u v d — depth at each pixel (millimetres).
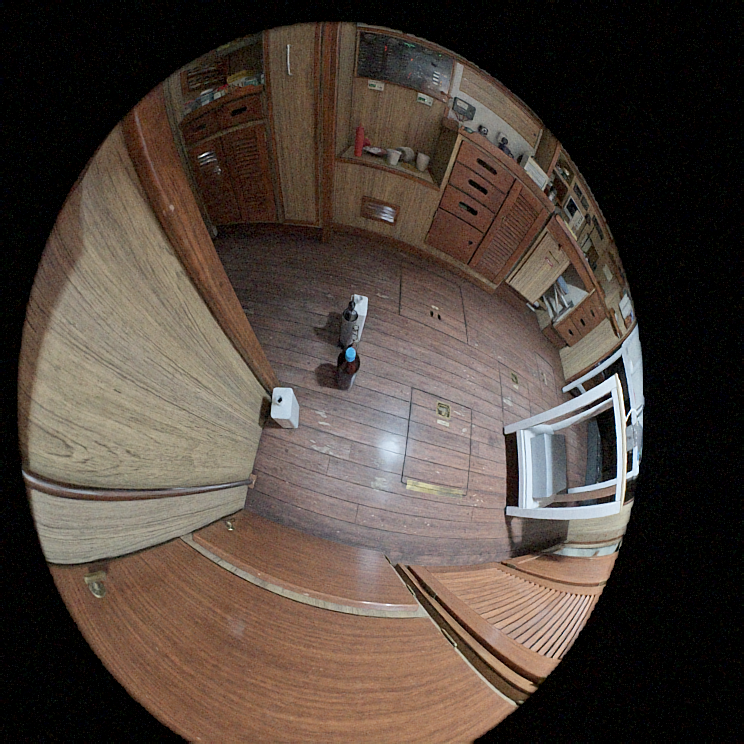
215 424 422
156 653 51
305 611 241
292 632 186
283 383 819
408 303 966
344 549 566
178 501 302
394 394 821
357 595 320
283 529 585
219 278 280
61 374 55
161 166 81
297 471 726
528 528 632
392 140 717
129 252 115
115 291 115
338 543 607
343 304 941
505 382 868
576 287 509
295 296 949
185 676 52
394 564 633
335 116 420
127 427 174
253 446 697
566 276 604
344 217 1025
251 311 920
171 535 275
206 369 352
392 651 169
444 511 689
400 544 656
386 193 811
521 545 609
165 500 263
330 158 612
